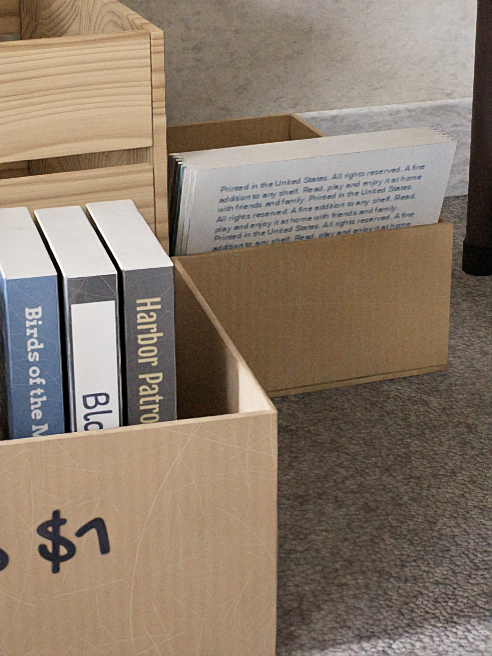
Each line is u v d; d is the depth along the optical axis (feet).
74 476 2.615
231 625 2.791
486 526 3.253
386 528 3.248
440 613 2.970
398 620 2.950
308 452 3.545
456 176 5.074
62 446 2.590
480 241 4.459
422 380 3.877
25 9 4.321
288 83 4.842
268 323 3.717
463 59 4.983
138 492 2.654
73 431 2.787
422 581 3.069
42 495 2.613
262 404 2.709
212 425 2.643
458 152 5.046
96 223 2.923
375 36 4.871
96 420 2.788
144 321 2.755
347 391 3.824
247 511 2.717
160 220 3.506
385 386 3.847
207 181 3.490
